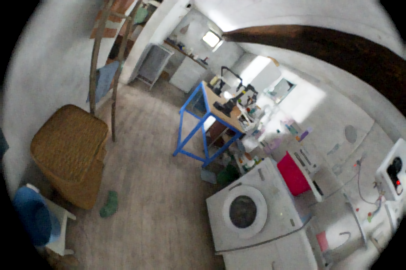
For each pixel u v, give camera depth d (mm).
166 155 1391
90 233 366
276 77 1836
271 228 630
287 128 1182
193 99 3228
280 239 528
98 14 250
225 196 1040
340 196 606
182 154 1586
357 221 308
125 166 945
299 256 361
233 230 793
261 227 659
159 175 1140
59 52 183
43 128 205
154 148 1338
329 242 441
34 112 148
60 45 167
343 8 188
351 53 331
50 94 233
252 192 853
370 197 334
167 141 1565
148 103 1835
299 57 1232
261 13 995
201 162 1722
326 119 1026
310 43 646
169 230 787
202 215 1099
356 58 313
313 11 436
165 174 1197
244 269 536
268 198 763
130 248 486
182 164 1461
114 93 737
